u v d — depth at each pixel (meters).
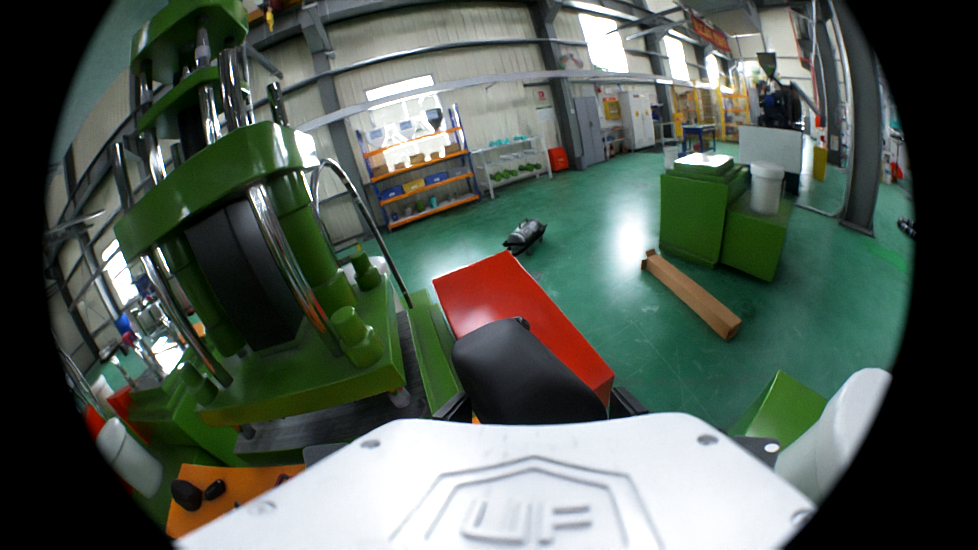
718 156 1.541
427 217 4.933
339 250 2.649
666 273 1.509
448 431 0.057
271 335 0.379
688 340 1.064
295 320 0.434
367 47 3.917
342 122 4.195
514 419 0.089
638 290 1.603
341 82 3.977
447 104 4.858
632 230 2.425
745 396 0.601
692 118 4.594
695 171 1.486
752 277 1.188
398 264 3.130
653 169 4.441
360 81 4.110
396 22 3.922
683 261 1.694
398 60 4.231
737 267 1.266
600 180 4.495
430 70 4.519
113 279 2.021
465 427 0.060
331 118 3.646
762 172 0.976
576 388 0.101
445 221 4.366
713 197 1.333
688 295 1.276
